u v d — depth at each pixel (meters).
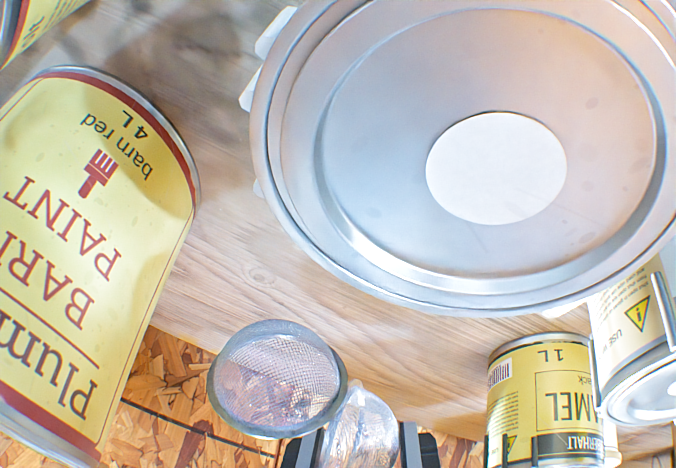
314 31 0.077
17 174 0.169
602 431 0.310
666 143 0.077
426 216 0.112
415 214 0.112
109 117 0.215
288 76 0.085
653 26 0.061
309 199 0.107
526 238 0.112
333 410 0.148
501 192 0.102
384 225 0.117
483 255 0.120
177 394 0.453
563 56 0.074
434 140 0.095
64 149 0.190
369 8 0.070
